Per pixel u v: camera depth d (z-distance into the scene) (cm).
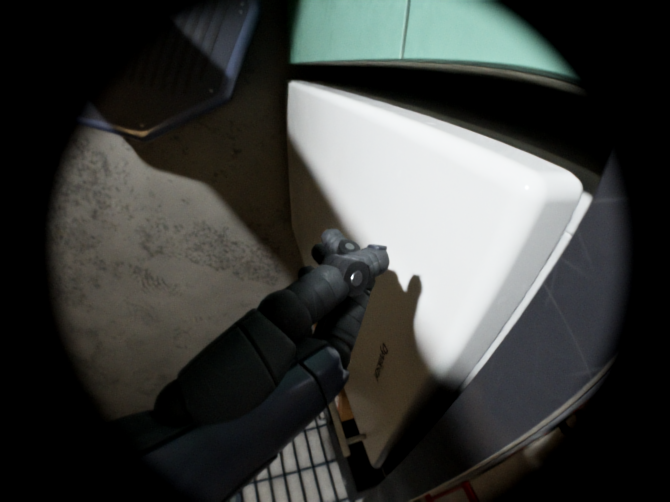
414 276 20.5
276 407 8.2
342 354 10.6
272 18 62.8
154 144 72.0
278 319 9.2
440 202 16.3
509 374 9.1
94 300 94.4
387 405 29.6
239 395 7.6
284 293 9.9
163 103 48.2
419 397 22.5
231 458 7.0
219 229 95.1
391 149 21.1
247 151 82.3
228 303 117.4
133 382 130.1
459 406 12.2
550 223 11.8
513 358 8.9
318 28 35.0
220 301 115.3
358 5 22.3
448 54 13.5
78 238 78.9
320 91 39.6
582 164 13.7
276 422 8.1
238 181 87.1
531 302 8.0
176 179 80.1
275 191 93.2
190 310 113.0
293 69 72.3
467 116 24.9
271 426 7.9
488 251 13.2
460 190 14.5
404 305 22.7
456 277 15.8
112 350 112.4
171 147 74.2
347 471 117.0
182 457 6.3
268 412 8.0
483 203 13.0
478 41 11.4
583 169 13.0
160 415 7.1
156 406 7.6
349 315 12.1
